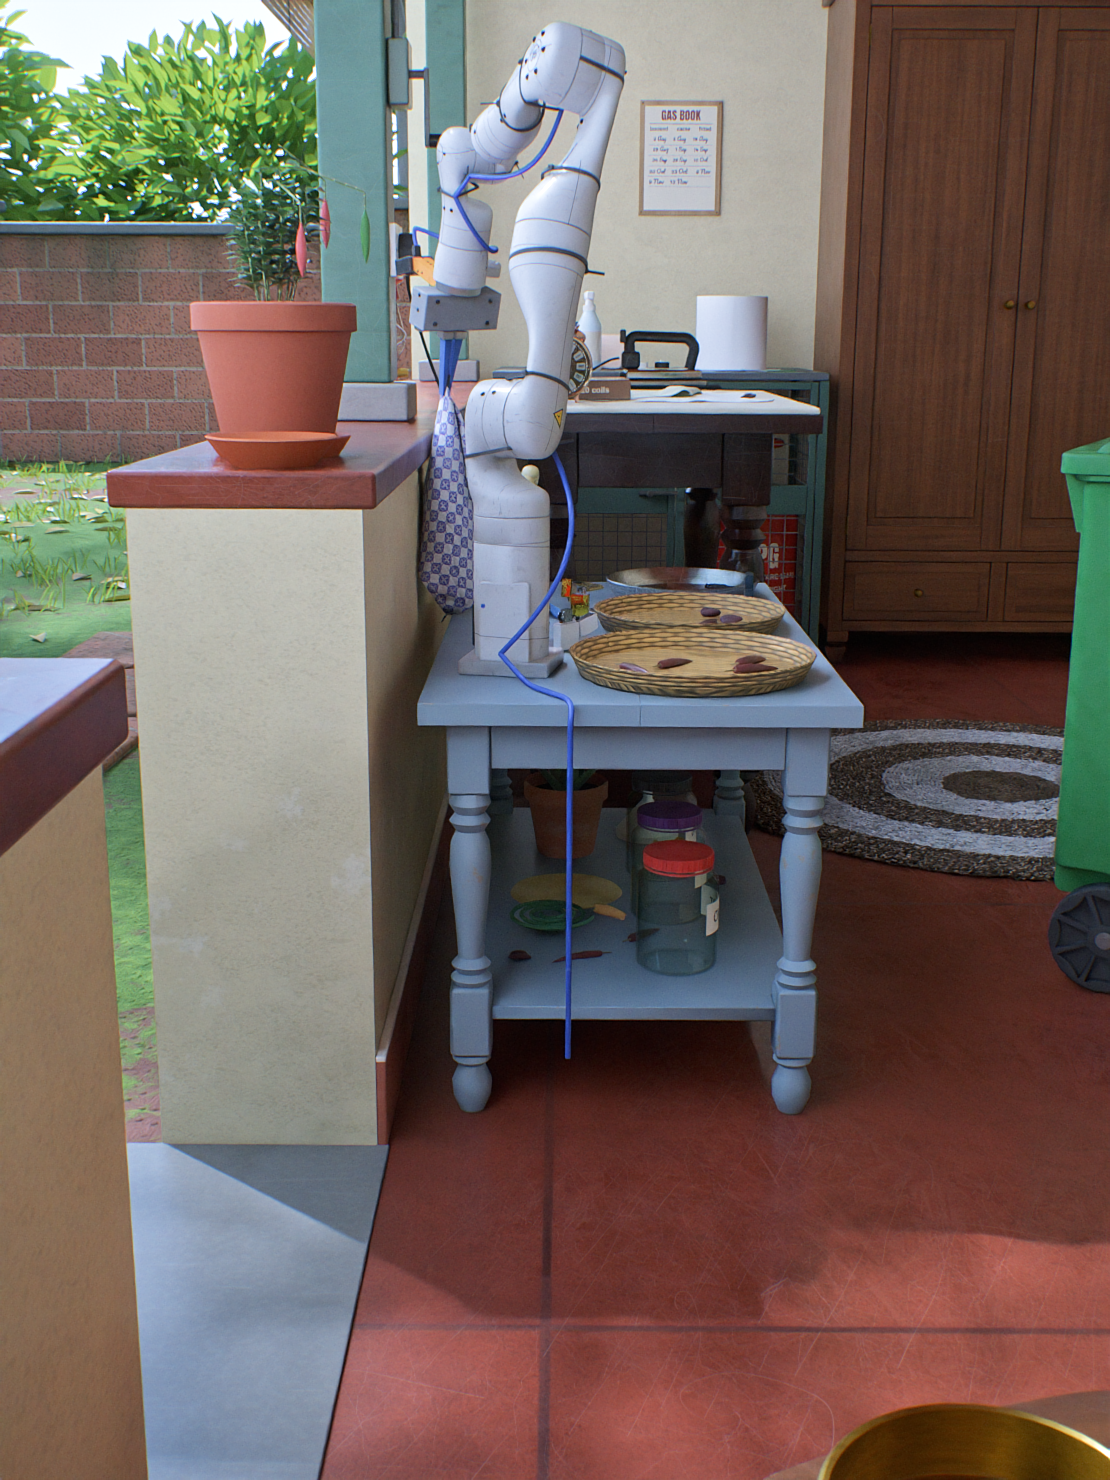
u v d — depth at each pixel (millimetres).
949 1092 2045
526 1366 1499
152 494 1716
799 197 4829
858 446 4512
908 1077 2086
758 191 4825
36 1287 662
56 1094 687
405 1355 1514
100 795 750
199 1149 1880
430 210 4646
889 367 4463
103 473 10607
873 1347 1530
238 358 1831
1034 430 4508
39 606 5484
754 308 4604
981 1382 1480
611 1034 2209
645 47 4730
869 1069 2108
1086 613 2250
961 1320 1573
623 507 4457
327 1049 1869
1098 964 2358
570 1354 1517
